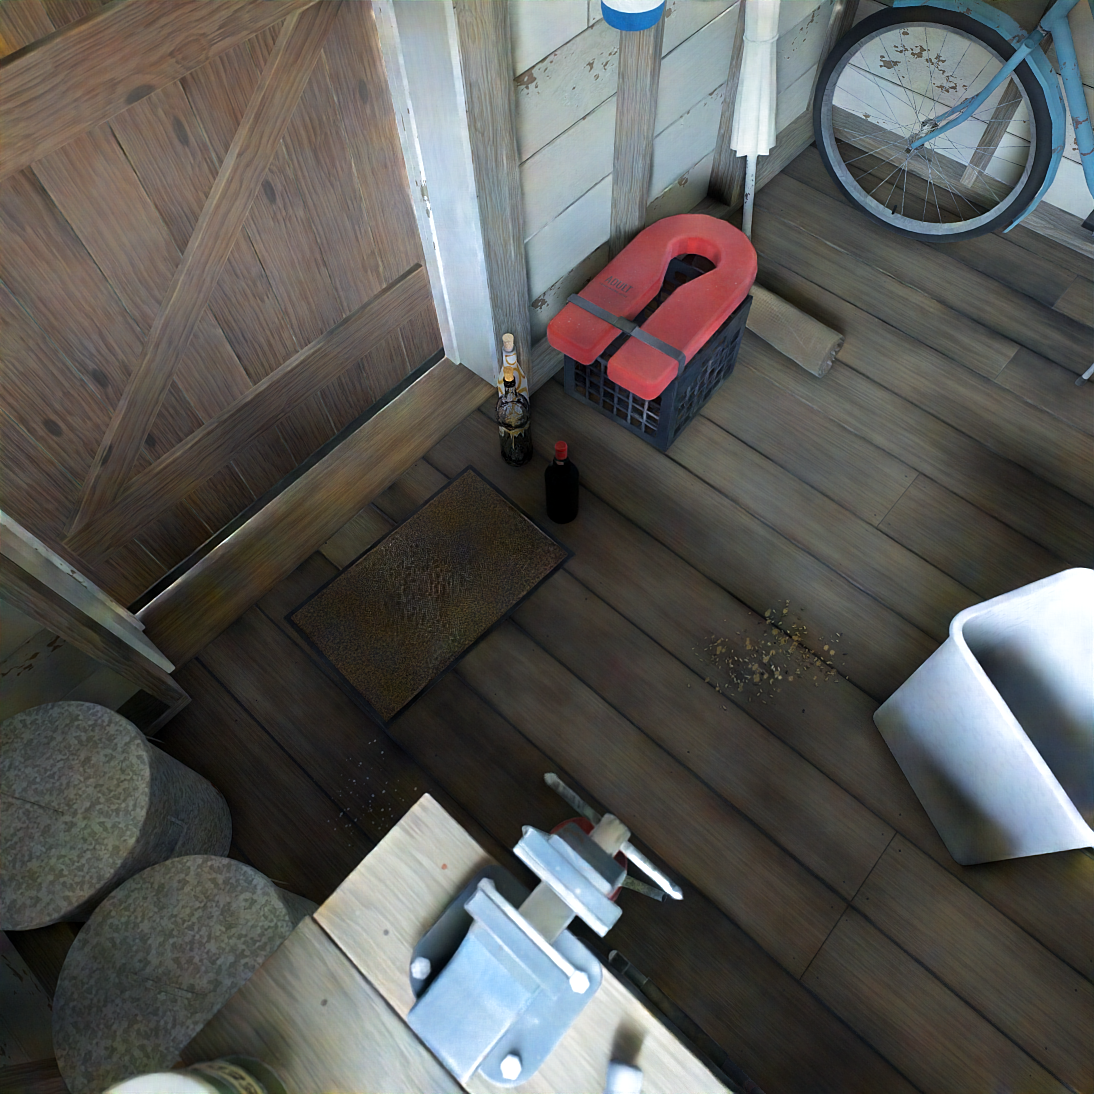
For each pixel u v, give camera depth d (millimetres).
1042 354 2168
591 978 714
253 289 1578
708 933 1530
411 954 742
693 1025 1339
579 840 700
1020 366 2151
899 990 1476
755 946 1517
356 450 2078
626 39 1672
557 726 1727
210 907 1175
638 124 1807
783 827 1616
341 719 1748
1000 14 1778
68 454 1479
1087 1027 1441
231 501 1900
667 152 2117
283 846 1627
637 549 1924
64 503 1537
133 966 1133
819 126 2286
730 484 2002
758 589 1865
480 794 1664
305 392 1839
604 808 1652
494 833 1627
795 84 2463
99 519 1598
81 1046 1101
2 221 1160
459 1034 655
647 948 1521
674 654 1799
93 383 1431
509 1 1398
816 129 2299
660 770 1677
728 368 2125
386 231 1762
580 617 1845
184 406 1620
